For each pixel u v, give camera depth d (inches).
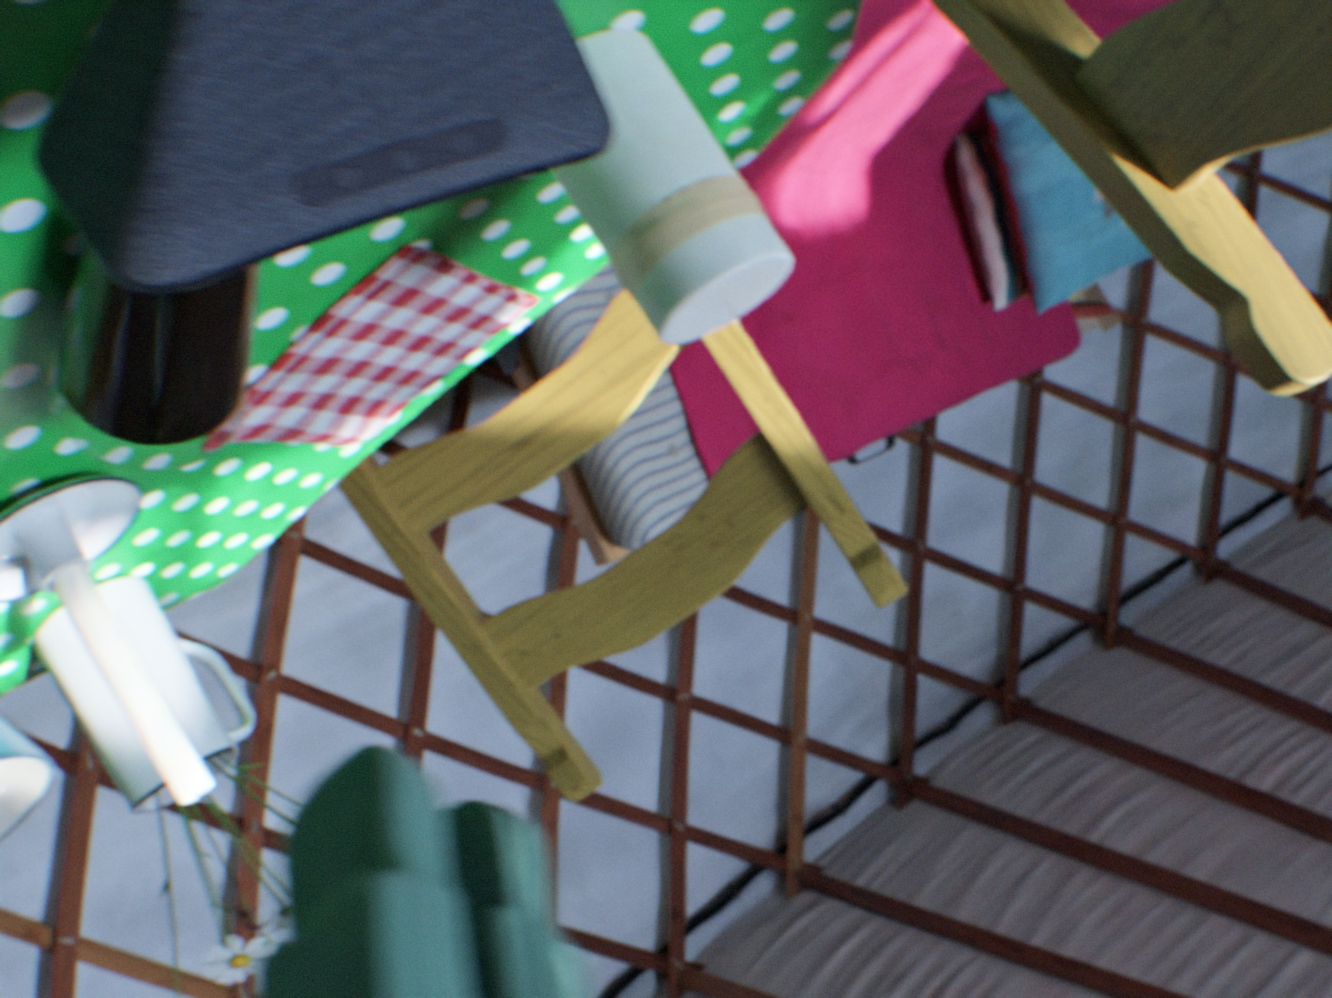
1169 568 129.33
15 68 9.64
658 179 17.72
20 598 21.01
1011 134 73.42
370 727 82.41
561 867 92.88
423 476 41.24
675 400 62.20
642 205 17.85
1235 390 127.73
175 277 7.91
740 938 100.12
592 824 95.94
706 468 63.60
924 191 79.28
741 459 41.81
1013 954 88.52
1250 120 18.28
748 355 39.56
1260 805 95.39
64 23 9.58
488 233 22.33
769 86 23.29
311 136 8.12
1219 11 16.71
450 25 8.48
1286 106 17.36
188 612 74.78
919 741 116.74
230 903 71.13
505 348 59.02
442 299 23.57
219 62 7.13
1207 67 18.00
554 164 10.28
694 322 19.68
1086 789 106.53
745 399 40.15
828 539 115.21
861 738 114.81
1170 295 127.14
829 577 114.60
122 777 25.19
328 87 7.97
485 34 8.79
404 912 5.24
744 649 108.62
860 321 73.83
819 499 41.69
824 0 20.57
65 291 14.22
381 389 26.19
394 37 8.16
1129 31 18.65
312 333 21.08
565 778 45.31
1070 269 80.80
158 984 63.49
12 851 59.28
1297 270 127.59
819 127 62.24
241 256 8.26
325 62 7.82
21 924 57.17
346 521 86.55
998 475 122.02
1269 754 102.20
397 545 41.28
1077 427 126.59
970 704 120.10
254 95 7.52
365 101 8.31
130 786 25.24
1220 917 87.89
